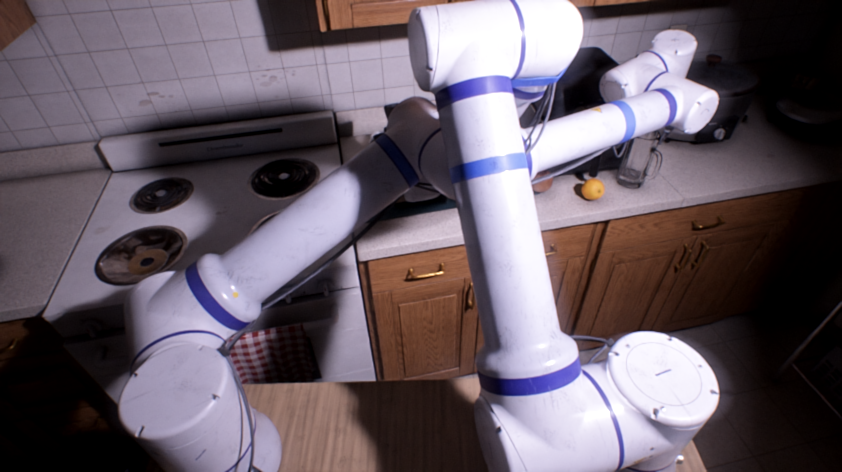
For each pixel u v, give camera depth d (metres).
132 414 0.678
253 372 1.321
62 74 1.400
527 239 0.669
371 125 1.719
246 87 1.547
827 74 1.876
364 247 1.286
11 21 1.200
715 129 1.563
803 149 1.605
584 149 0.911
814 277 2.017
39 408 1.450
